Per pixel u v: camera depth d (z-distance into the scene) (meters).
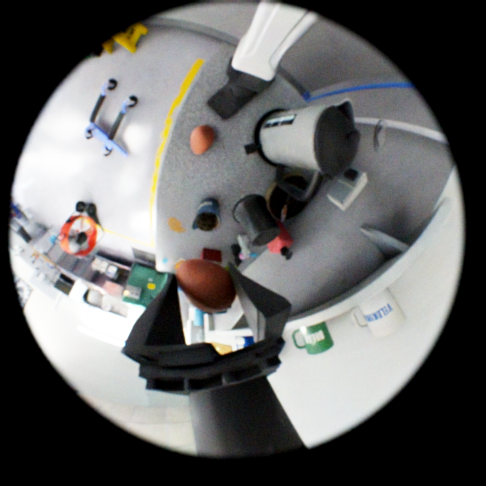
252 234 0.260
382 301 0.071
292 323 0.178
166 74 0.293
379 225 0.167
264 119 0.203
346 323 0.166
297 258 0.426
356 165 0.240
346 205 0.265
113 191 0.877
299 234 0.452
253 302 0.063
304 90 0.465
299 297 0.351
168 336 0.051
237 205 0.303
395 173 0.109
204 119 0.196
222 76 0.119
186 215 0.387
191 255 0.551
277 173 0.270
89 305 0.799
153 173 0.927
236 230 0.479
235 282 0.100
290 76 0.380
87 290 0.923
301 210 0.426
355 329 0.134
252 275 0.660
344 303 0.111
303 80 0.358
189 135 0.217
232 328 0.417
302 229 0.444
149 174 0.920
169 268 0.616
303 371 0.170
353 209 0.254
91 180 0.644
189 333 1.173
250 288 0.076
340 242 0.280
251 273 0.675
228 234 0.487
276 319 0.053
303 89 0.460
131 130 0.549
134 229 1.342
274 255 0.553
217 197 0.362
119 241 1.425
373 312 0.077
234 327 0.425
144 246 1.622
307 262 0.378
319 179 0.148
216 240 0.502
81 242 0.664
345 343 0.134
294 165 0.195
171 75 0.316
